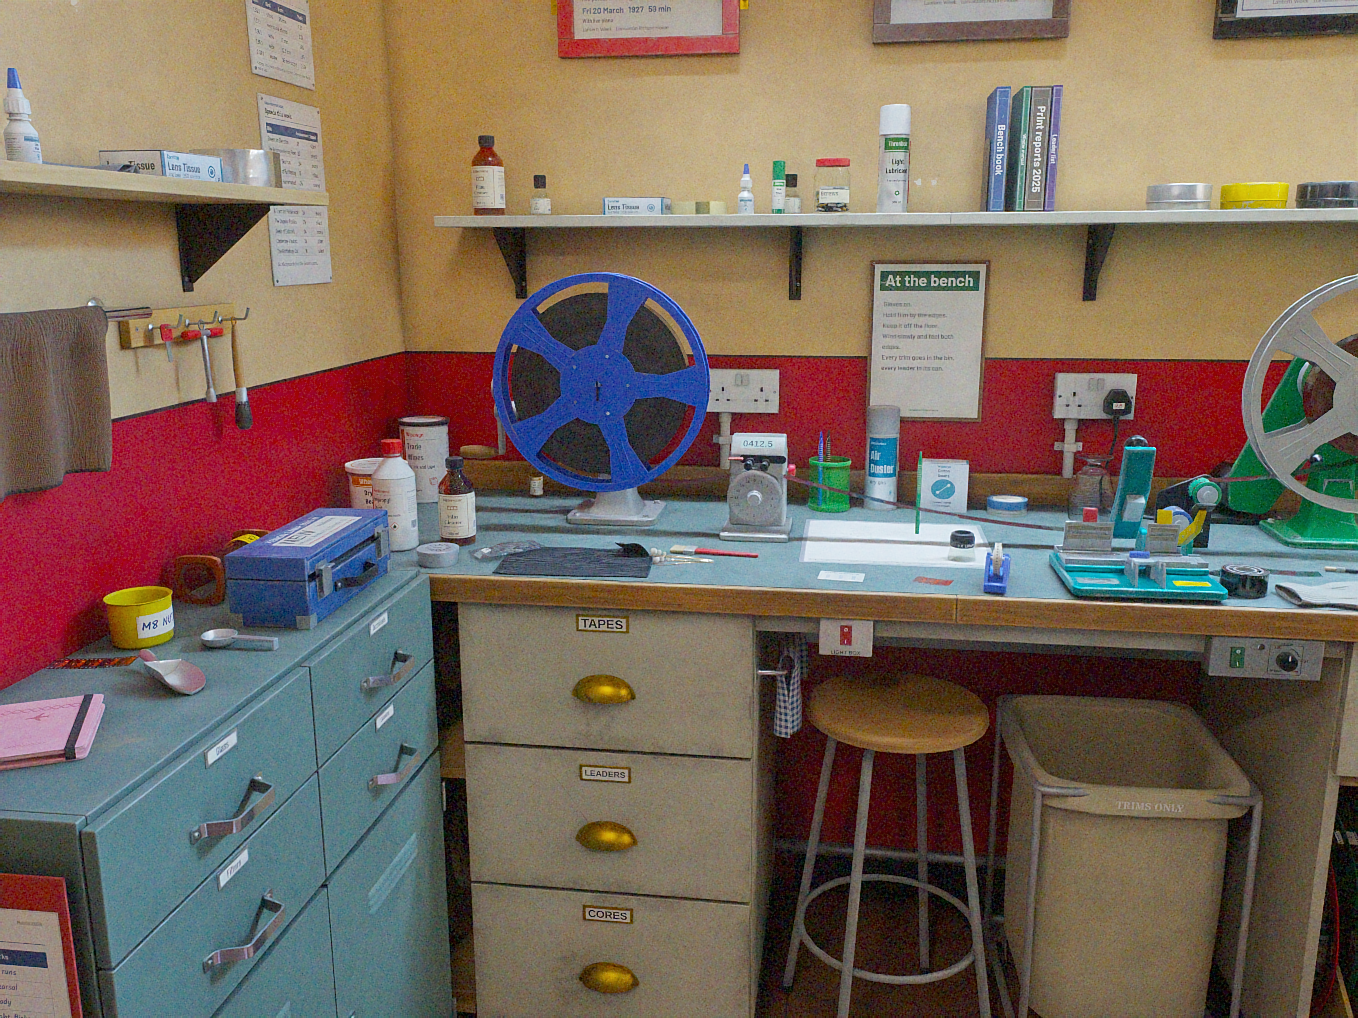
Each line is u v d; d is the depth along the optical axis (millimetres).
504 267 2330
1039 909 1909
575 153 2258
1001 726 2104
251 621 1487
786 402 2308
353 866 1514
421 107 2282
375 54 2216
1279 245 2111
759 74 2175
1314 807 1736
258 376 1814
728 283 2272
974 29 2083
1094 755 2162
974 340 2219
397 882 1668
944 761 2432
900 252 2210
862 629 1717
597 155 2253
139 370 1513
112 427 1461
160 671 1313
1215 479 1888
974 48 2110
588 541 1992
